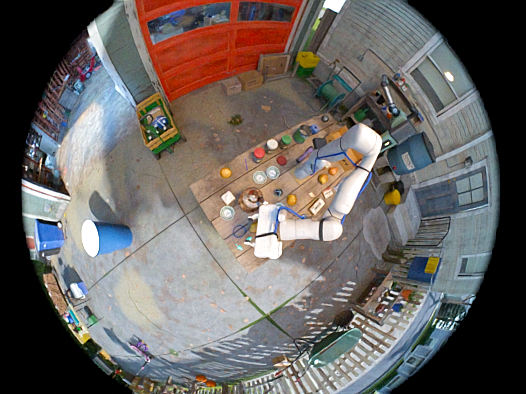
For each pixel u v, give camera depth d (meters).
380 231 2.059
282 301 1.587
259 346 1.355
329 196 1.094
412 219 1.876
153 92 1.393
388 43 0.789
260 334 1.419
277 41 1.755
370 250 1.952
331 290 1.714
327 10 0.909
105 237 0.869
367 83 1.757
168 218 1.573
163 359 0.904
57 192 0.757
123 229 1.264
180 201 1.642
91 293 0.880
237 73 2.178
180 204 1.635
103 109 1.601
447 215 1.197
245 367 1.179
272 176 1.035
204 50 1.355
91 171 1.387
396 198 2.083
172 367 0.867
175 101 1.897
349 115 2.172
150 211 1.541
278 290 1.614
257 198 0.716
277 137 1.118
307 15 1.105
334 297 1.696
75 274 0.814
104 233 0.872
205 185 0.953
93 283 0.980
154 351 0.929
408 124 0.997
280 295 1.603
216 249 1.607
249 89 2.124
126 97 1.091
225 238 0.910
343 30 1.215
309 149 1.095
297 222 0.463
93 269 1.067
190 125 1.856
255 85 2.105
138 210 1.506
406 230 2.009
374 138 0.333
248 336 1.385
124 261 1.304
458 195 0.889
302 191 1.061
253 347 1.337
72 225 1.067
